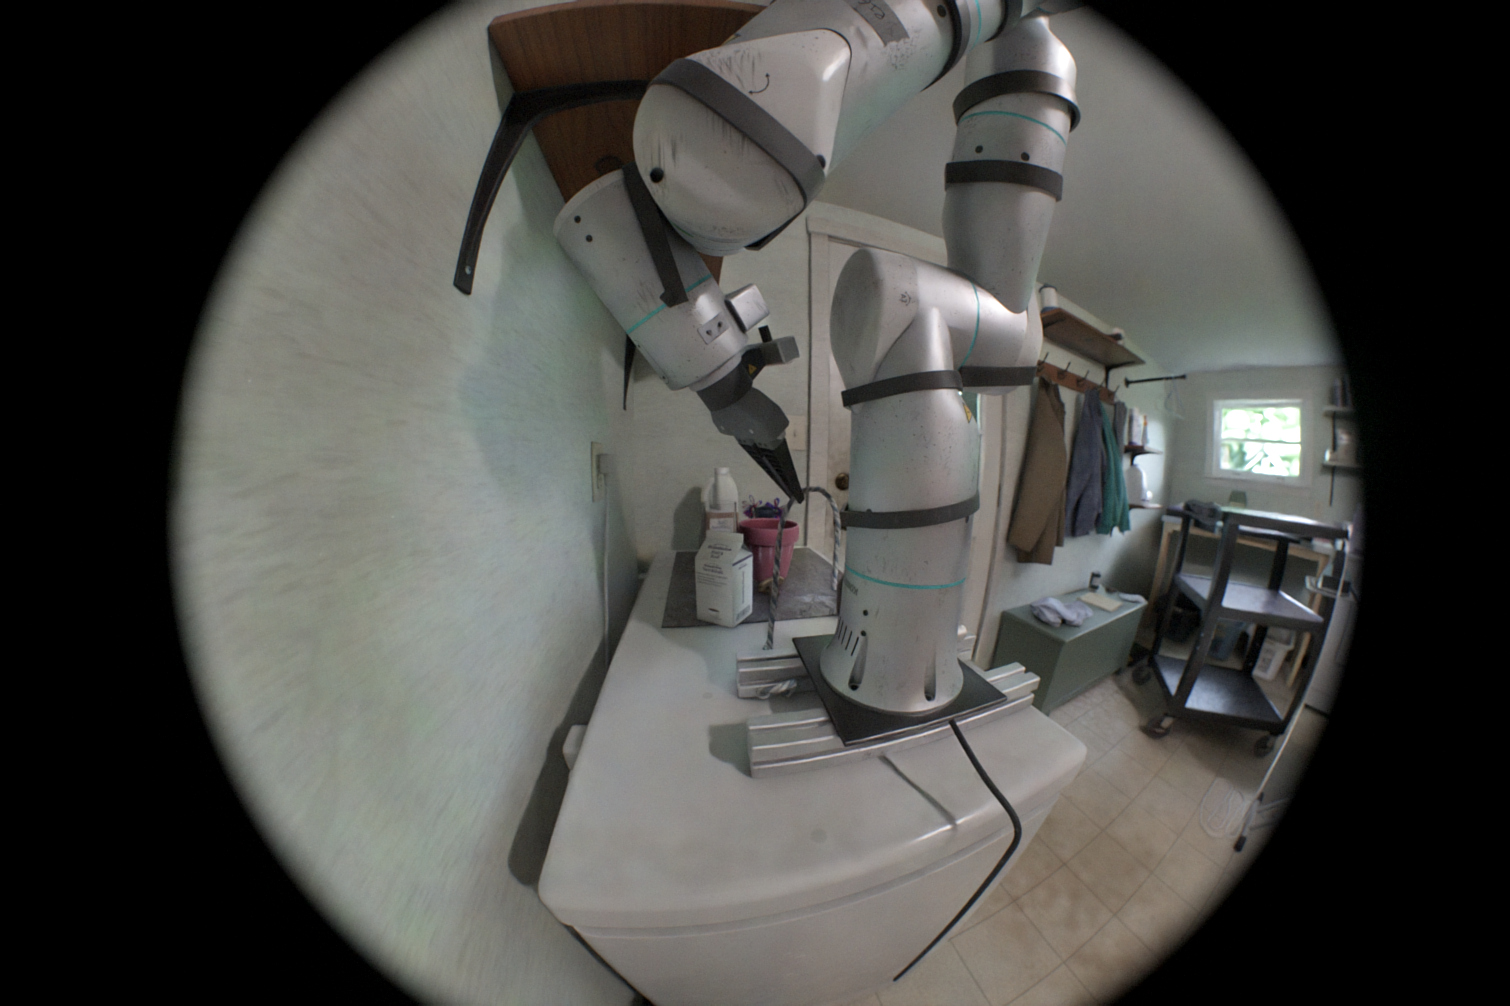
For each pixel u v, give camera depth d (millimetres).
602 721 297
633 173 178
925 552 258
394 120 58
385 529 137
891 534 267
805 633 514
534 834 230
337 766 70
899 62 88
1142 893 301
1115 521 1312
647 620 539
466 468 222
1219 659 1090
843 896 166
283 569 67
